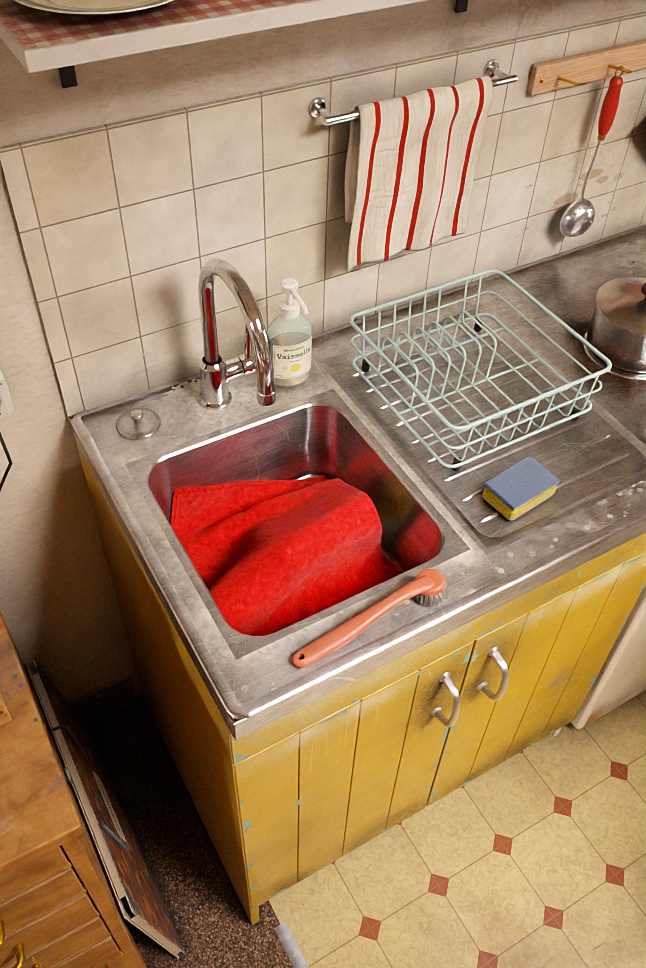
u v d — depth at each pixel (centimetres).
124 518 119.8
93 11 78.1
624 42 140.2
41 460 137.3
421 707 133.6
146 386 137.2
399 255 146.5
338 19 112.8
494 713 154.9
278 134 118.9
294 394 138.4
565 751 193.6
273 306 139.7
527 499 120.5
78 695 187.2
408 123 121.1
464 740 156.4
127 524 119.1
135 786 185.4
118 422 132.0
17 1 78.9
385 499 132.2
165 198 116.6
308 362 137.7
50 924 115.5
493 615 123.5
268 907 169.7
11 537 145.3
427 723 140.0
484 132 137.8
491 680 142.0
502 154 143.1
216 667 104.3
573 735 196.3
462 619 113.1
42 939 117.6
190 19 81.4
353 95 120.8
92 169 108.6
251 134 116.7
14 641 163.9
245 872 144.1
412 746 143.9
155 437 130.8
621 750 194.1
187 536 136.6
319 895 171.3
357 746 130.8
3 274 112.8
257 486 141.6
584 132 149.5
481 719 153.4
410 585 108.8
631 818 183.7
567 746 194.4
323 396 138.2
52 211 109.6
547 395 124.4
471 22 123.6
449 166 130.9
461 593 112.9
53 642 170.2
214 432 131.9
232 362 133.0
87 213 112.2
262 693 102.2
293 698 102.9
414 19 118.6
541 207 156.9
